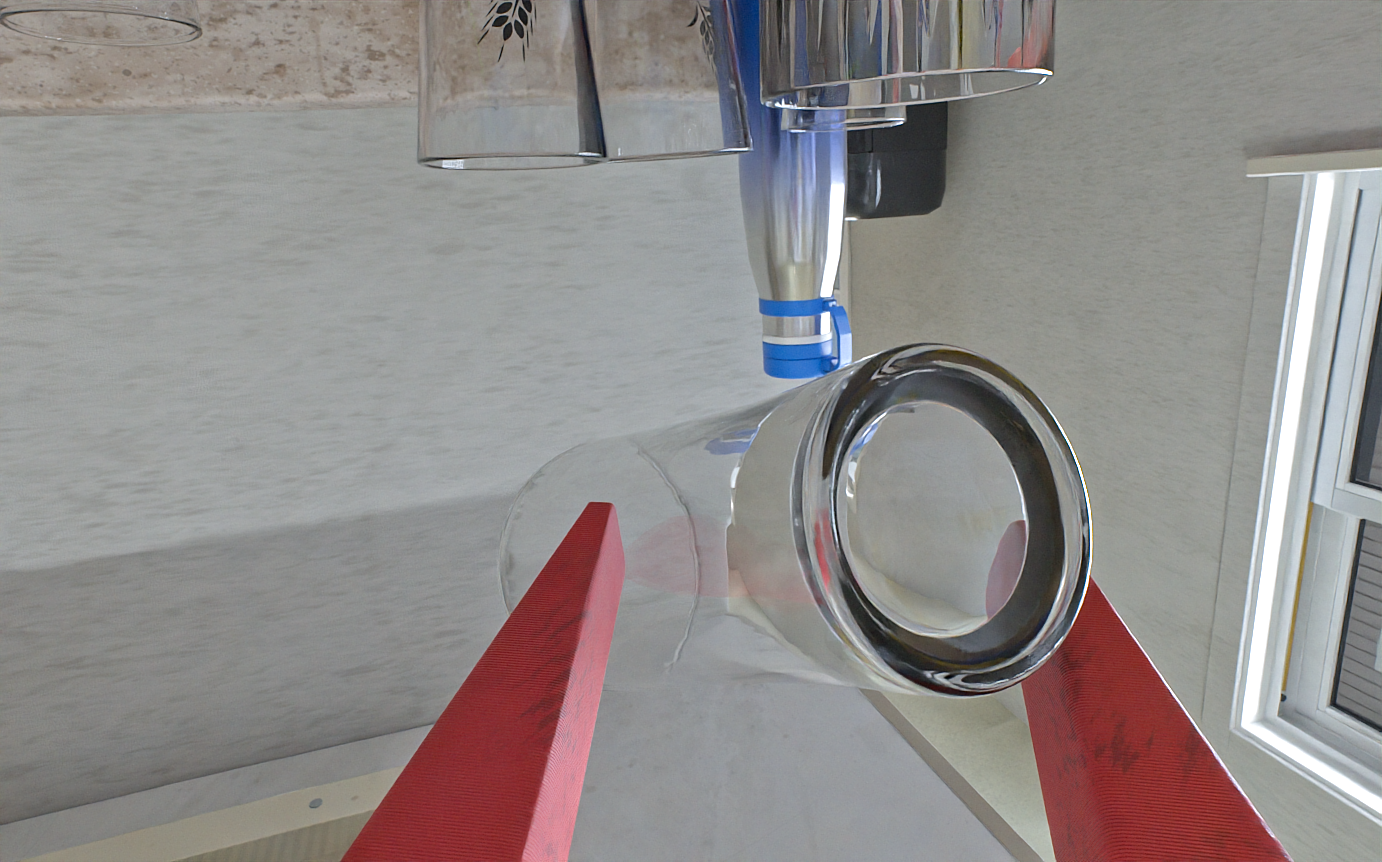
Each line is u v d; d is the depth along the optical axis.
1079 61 1.599
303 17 0.492
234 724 0.628
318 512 0.610
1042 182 1.738
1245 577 1.394
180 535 0.585
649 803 0.570
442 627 0.659
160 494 0.575
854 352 2.630
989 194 1.904
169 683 0.607
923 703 2.151
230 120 0.535
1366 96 1.139
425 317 0.600
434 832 0.094
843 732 0.631
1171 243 1.458
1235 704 1.454
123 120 0.518
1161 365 1.513
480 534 0.651
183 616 0.599
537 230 0.609
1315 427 1.313
